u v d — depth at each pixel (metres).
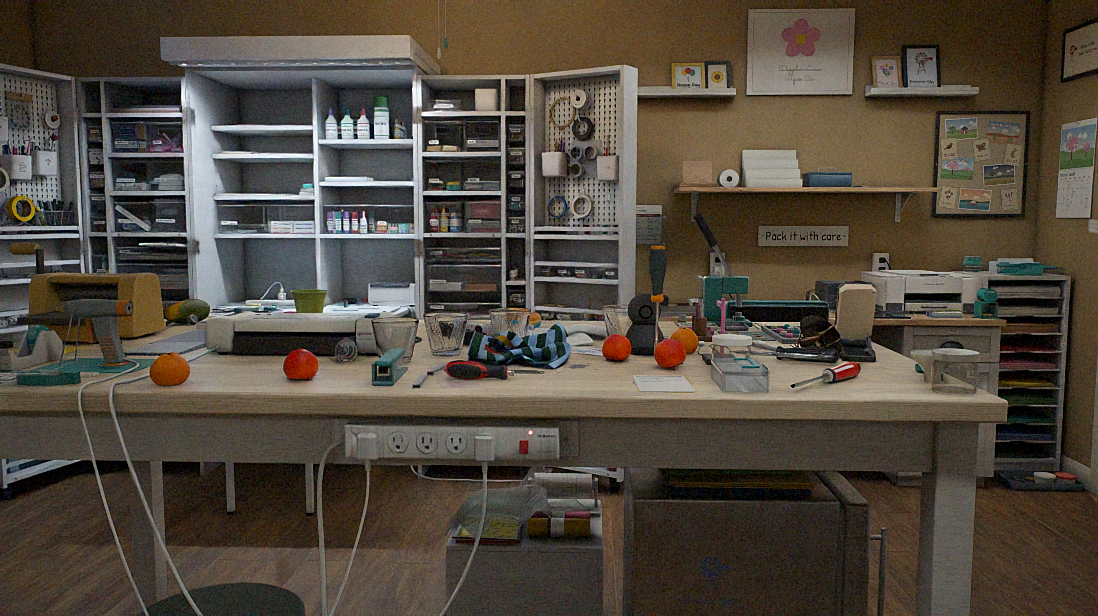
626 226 3.575
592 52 4.267
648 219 4.302
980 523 3.364
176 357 1.415
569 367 1.593
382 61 3.613
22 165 3.611
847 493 1.769
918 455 1.371
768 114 4.258
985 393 1.364
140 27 4.353
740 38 4.229
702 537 1.727
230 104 4.234
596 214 3.716
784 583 1.728
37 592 2.731
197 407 1.369
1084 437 3.827
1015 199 4.232
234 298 4.295
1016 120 4.200
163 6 4.338
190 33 4.345
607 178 3.594
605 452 1.392
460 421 1.387
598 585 2.048
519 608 2.062
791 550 1.721
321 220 4.058
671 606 1.743
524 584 2.055
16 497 3.659
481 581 2.059
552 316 3.820
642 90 4.176
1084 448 3.827
